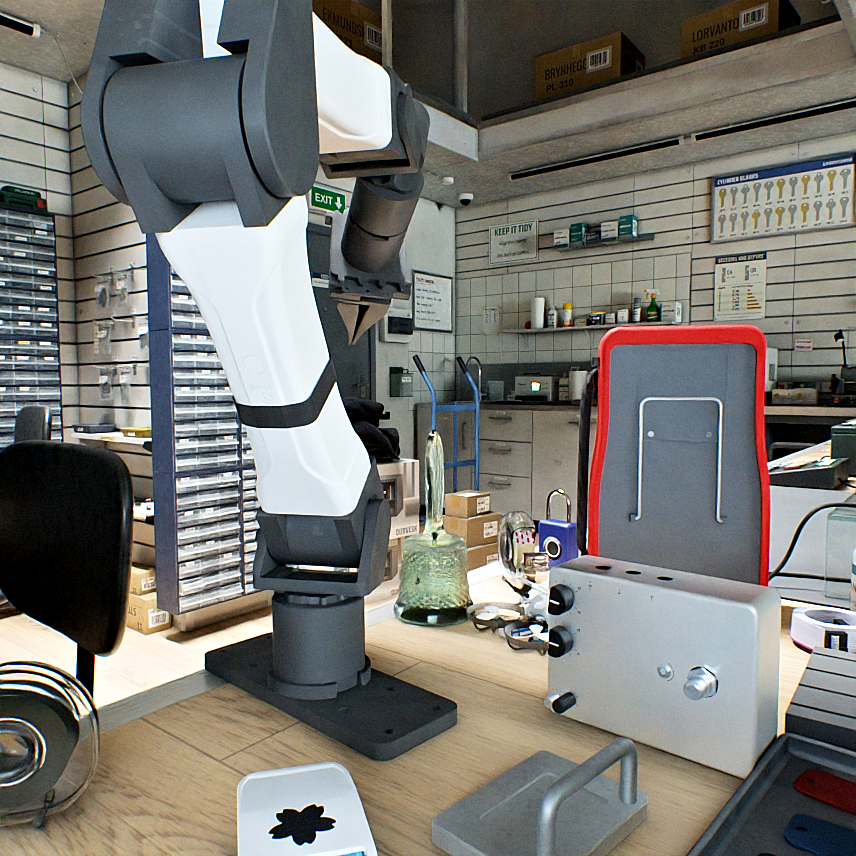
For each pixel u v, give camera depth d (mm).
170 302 2658
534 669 522
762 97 3500
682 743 396
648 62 4698
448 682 500
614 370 646
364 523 473
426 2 5361
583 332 5076
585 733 427
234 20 308
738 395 626
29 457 973
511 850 304
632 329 637
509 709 458
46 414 1734
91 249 3260
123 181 326
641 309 4801
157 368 2725
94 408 3325
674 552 646
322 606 454
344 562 474
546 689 488
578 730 430
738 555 635
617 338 640
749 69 3421
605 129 3936
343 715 428
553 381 4897
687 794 363
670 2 4587
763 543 627
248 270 347
